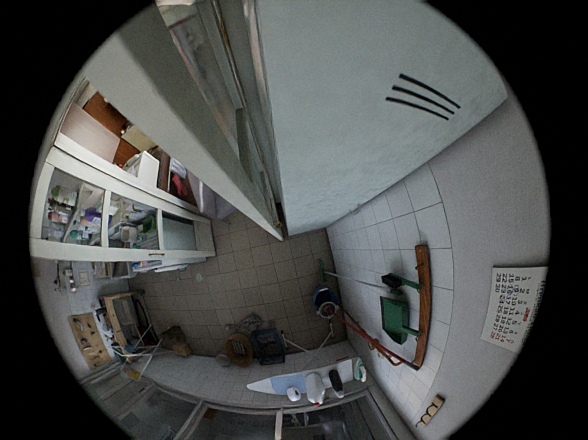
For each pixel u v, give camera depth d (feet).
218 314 5.775
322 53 0.218
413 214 1.513
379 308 2.702
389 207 2.005
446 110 0.330
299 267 6.063
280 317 5.777
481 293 0.487
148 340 4.960
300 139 0.628
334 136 0.640
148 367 3.037
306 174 1.021
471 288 0.633
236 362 4.845
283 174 0.948
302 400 2.636
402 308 1.641
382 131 0.609
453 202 0.862
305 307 5.832
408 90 0.305
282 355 4.950
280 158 0.756
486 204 0.467
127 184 2.045
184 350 4.918
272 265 6.081
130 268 3.391
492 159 0.291
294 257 6.119
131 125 4.183
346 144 0.721
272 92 0.348
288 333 5.665
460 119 0.344
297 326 5.712
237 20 0.373
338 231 4.755
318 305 5.825
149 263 3.345
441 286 1.082
